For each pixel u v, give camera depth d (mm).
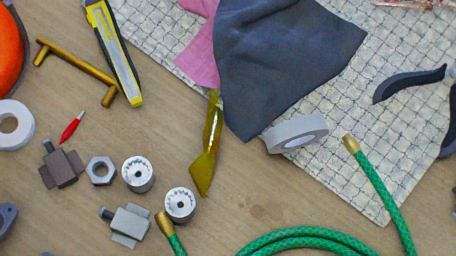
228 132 1097
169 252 1062
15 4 1136
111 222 1055
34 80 1112
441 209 1075
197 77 1105
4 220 1050
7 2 1131
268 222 1071
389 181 1079
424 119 1097
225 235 1067
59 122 1100
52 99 1107
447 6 1124
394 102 1102
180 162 1088
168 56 1116
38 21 1131
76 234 1067
